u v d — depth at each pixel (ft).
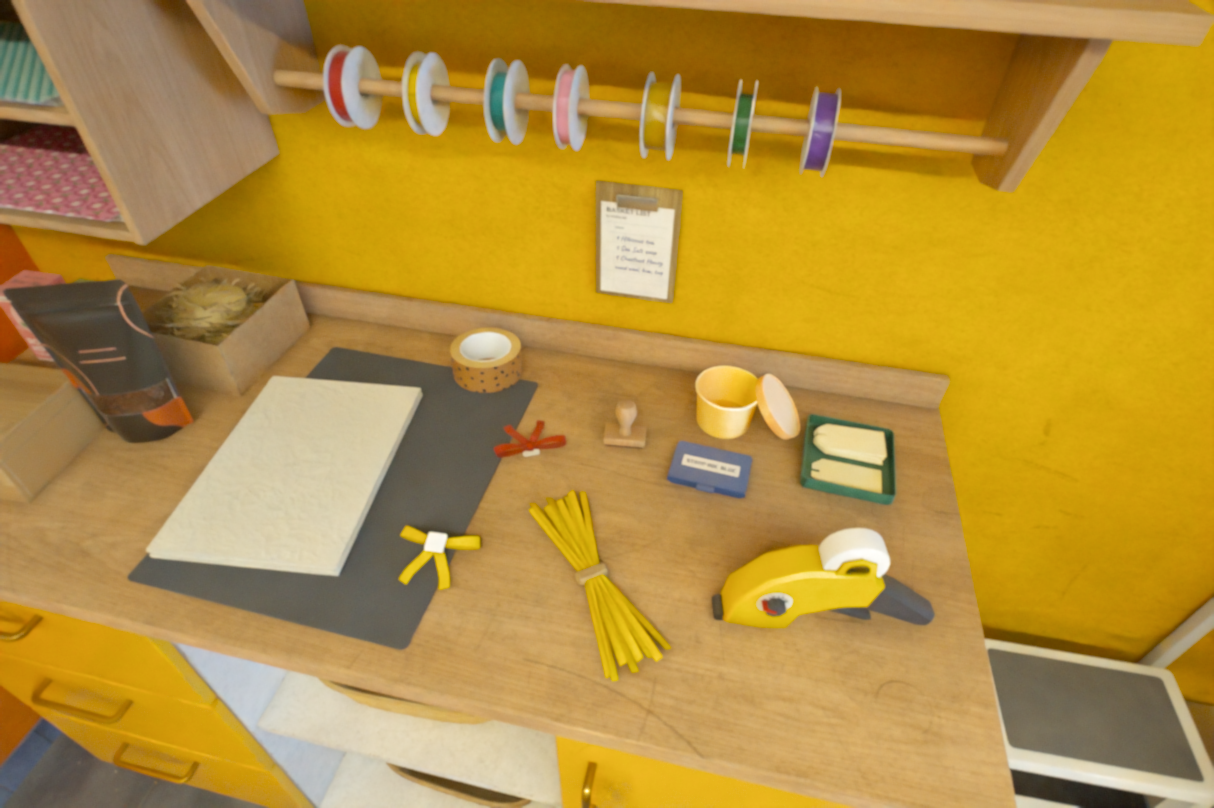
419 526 2.866
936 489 3.075
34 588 2.625
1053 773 3.717
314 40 2.962
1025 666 4.097
